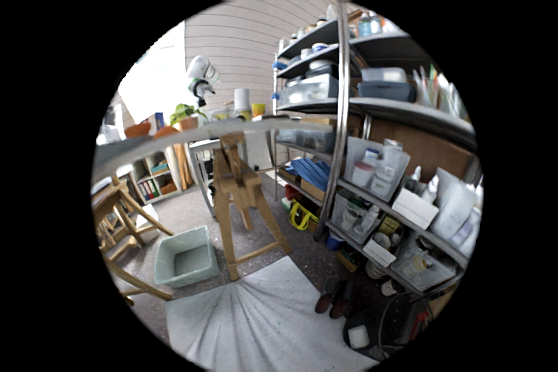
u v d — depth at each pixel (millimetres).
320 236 801
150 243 548
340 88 348
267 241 831
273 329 309
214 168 708
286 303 443
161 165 991
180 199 1195
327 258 700
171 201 1134
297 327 321
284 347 225
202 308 327
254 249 760
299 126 277
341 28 163
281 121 242
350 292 412
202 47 408
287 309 412
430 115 131
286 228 954
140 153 94
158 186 1084
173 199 1178
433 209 188
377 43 141
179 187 1301
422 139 345
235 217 1031
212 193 354
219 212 376
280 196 1365
